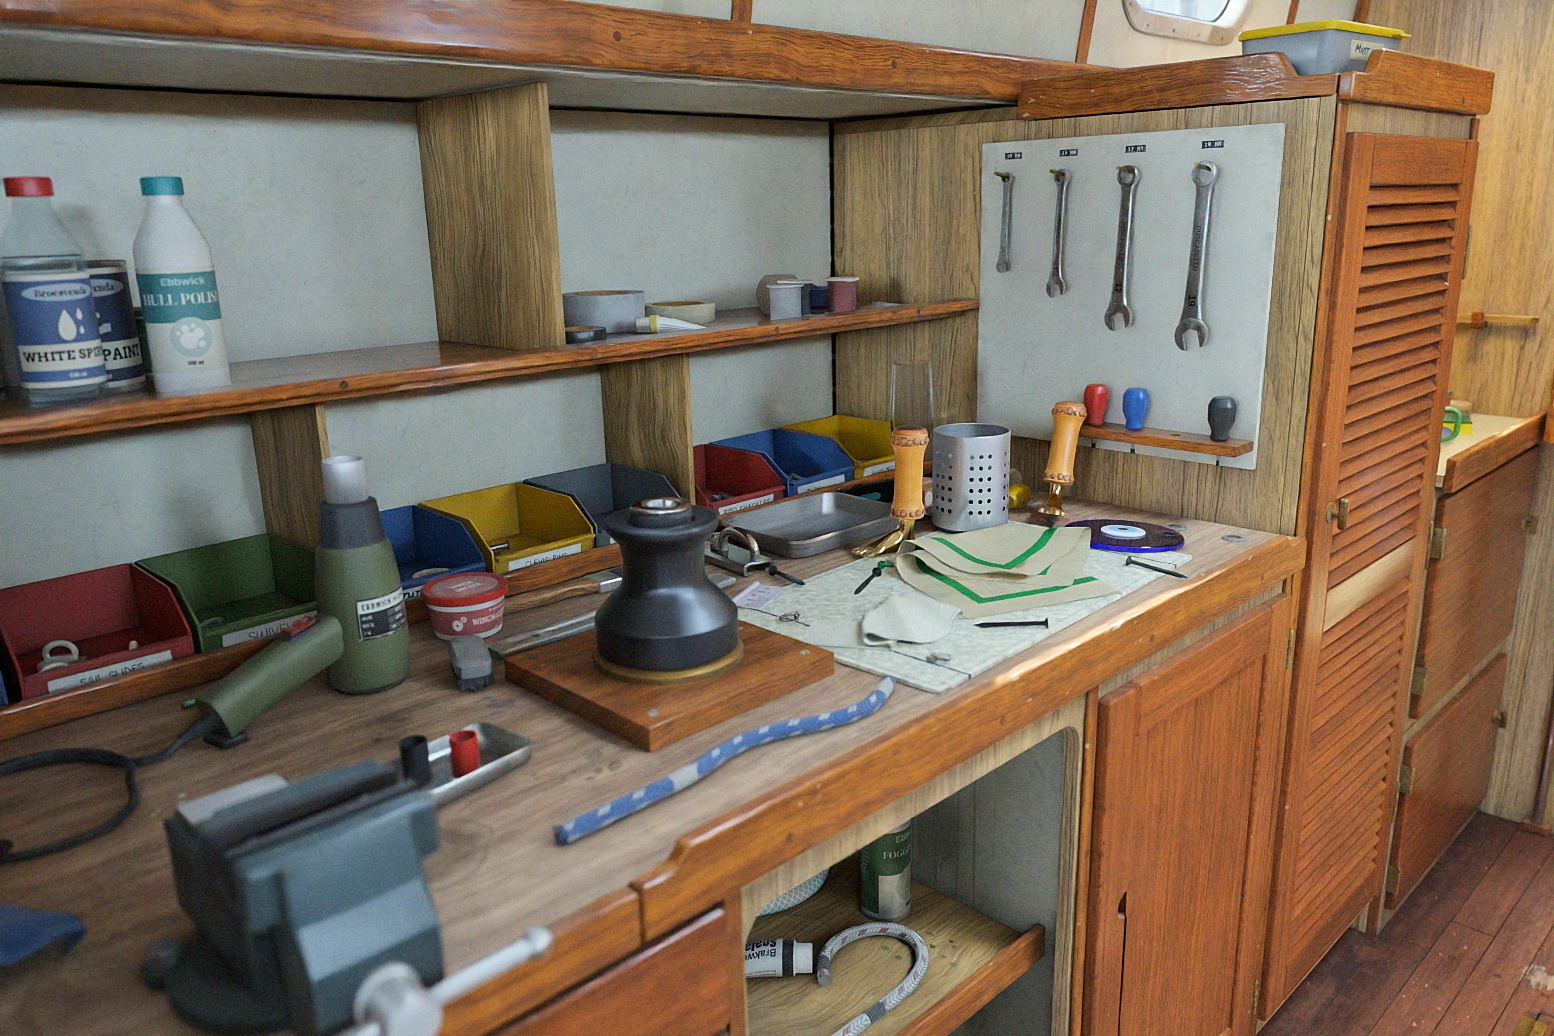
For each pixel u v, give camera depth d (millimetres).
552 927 696
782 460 1855
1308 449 1429
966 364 1773
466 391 1493
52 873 772
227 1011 615
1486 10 2180
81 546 1208
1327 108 1330
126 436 1221
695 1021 793
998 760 1048
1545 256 2191
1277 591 1453
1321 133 1340
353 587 1014
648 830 806
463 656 1057
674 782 851
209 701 934
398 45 984
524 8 1059
